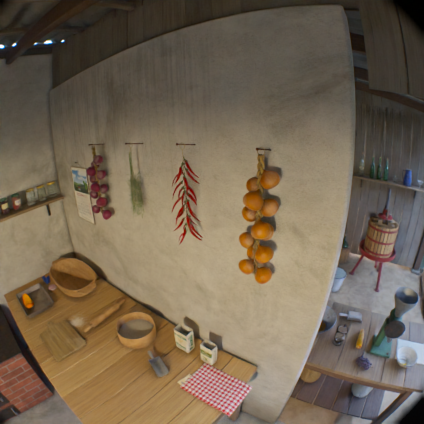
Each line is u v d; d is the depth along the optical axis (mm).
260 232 874
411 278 2785
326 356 1274
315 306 963
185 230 1155
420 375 863
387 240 2571
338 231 820
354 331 1409
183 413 1013
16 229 1966
